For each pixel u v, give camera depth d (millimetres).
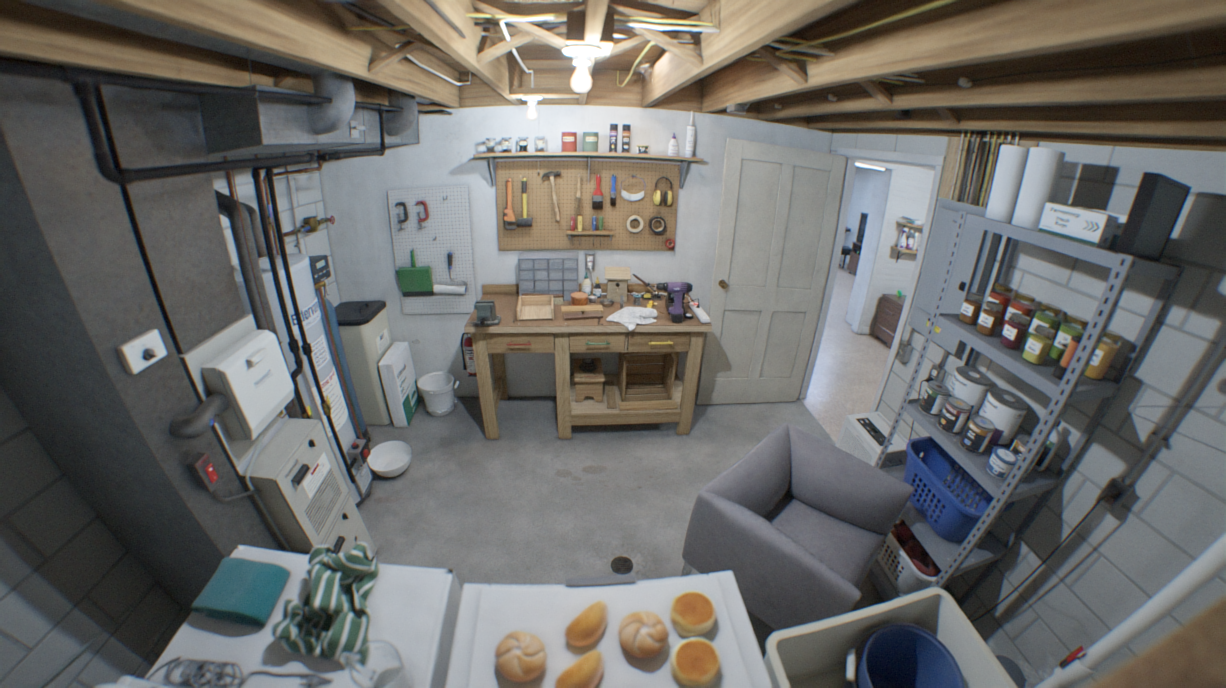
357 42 1053
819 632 846
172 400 854
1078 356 842
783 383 3265
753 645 771
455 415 3026
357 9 786
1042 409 1215
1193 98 436
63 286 561
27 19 389
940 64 704
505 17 1034
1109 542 900
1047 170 944
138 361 731
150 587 1042
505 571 1859
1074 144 1014
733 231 2702
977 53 598
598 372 2869
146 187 777
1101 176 939
